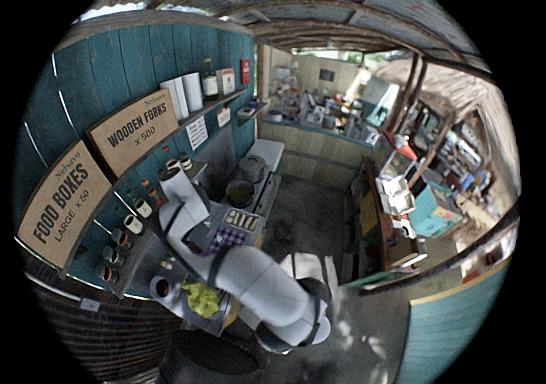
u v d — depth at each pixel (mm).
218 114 1160
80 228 204
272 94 2269
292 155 2457
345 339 1013
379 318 1102
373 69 2244
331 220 2179
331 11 569
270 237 1993
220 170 1500
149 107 389
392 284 920
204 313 688
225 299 771
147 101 369
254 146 2063
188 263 251
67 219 156
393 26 411
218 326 642
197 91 650
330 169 2408
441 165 2381
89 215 242
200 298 724
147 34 278
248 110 1481
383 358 643
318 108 3504
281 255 1823
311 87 3575
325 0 365
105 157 284
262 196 1489
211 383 251
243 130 1790
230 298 779
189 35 496
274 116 2139
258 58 1422
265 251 1856
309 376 719
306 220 2180
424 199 1619
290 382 680
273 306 196
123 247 448
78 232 194
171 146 783
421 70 663
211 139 1193
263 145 2086
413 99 965
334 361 823
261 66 1507
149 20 236
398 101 2414
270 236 2003
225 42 812
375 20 461
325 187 2642
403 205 1087
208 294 775
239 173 1674
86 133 230
